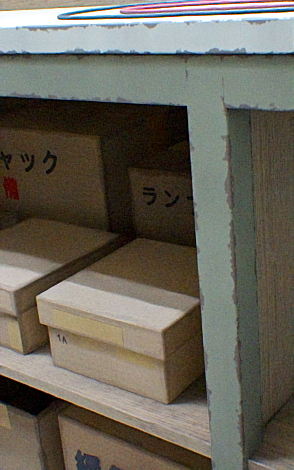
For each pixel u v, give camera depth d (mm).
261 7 543
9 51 638
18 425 948
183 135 1156
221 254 572
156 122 1095
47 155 1078
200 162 555
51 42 603
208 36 509
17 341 845
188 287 773
